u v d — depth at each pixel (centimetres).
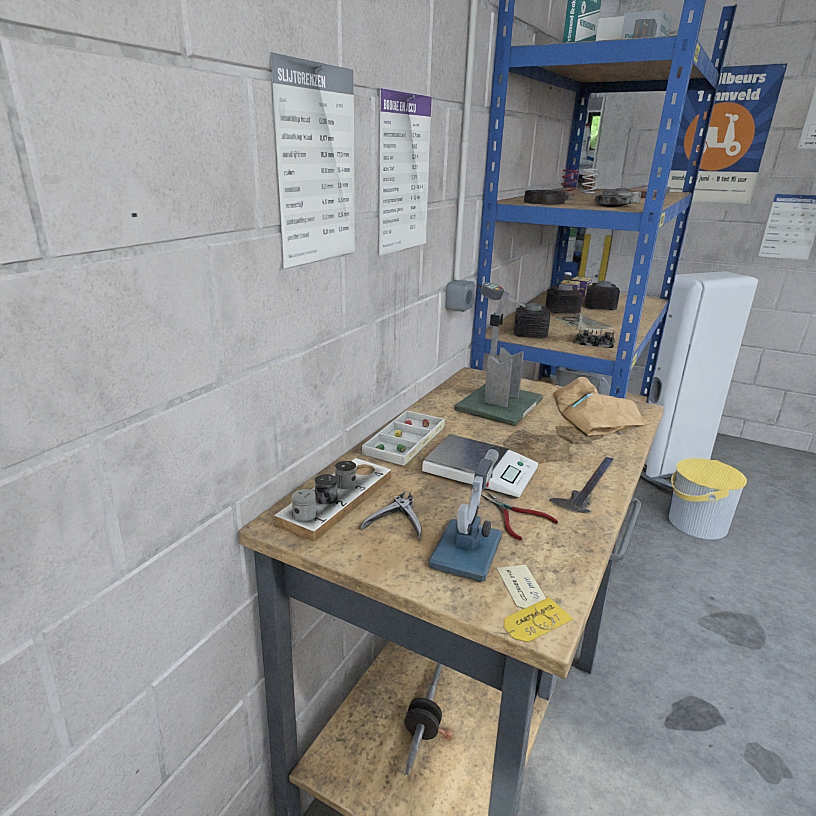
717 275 266.8
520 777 92.1
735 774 160.6
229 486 97.1
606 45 138.8
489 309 188.3
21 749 74.6
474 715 136.3
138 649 87.6
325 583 101.0
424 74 123.3
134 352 75.8
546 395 158.9
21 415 65.1
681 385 272.9
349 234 110.7
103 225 68.7
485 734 132.1
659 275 336.1
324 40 94.8
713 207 313.3
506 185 178.0
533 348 171.7
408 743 129.7
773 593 225.1
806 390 321.7
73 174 64.6
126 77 67.6
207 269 84.0
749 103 292.3
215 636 102.4
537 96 184.6
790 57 280.5
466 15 133.8
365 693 140.8
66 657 77.1
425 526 103.0
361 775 123.1
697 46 138.1
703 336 265.6
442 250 148.7
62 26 60.9
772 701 181.7
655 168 141.8
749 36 284.7
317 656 136.4
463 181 146.7
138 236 72.9
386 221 121.3
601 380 228.6
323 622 135.5
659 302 224.2
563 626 82.5
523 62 148.1
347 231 110.0
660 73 189.3
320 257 104.4
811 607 219.2
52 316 65.7
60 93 61.9
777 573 235.8
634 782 157.3
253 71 84.1
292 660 114.9
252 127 85.7
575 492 113.4
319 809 148.6
